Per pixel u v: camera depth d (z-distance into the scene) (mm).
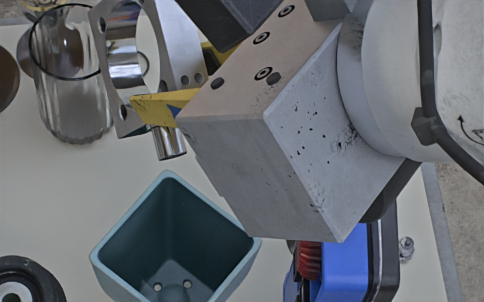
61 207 929
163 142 615
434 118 431
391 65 443
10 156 946
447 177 1967
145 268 895
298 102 457
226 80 490
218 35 442
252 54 496
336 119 470
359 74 459
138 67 653
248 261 823
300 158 458
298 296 775
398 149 467
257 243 826
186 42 595
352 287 679
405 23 439
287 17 505
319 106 464
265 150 462
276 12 516
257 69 481
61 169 943
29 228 920
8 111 963
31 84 975
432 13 431
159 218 881
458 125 432
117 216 928
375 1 457
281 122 452
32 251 912
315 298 730
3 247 912
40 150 950
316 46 467
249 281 910
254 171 477
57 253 913
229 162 485
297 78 457
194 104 489
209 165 496
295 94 456
